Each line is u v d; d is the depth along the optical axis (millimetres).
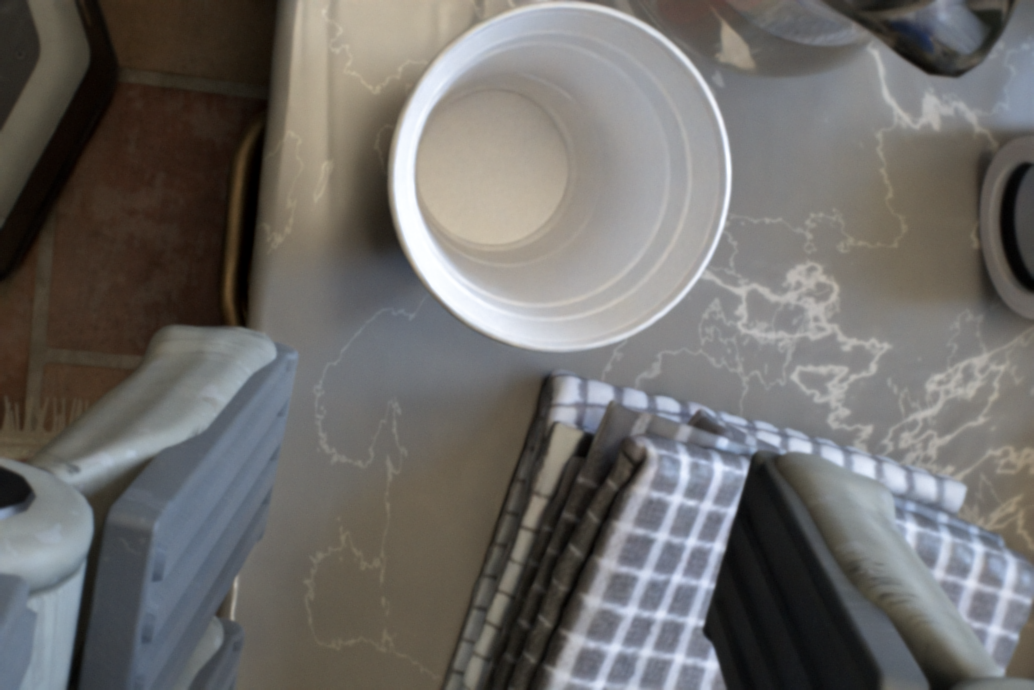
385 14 408
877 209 442
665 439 366
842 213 440
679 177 337
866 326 446
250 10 1256
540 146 419
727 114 429
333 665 433
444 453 429
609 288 344
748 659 119
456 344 425
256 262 414
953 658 96
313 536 426
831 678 98
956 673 96
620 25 312
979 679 92
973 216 447
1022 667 473
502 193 420
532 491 408
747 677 121
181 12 1246
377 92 411
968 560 398
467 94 414
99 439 99
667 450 364
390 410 424
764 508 125
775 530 120
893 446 454
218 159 1269
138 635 91
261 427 118
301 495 424
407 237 311
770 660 115
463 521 433
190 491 97
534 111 418
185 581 99
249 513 123
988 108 443
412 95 304
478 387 428
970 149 444
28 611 79
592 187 399
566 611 367
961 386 455
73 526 84
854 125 436
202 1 1248
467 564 435
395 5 408
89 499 95
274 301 414
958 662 96
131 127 1253
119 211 1262
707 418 397
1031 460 463
